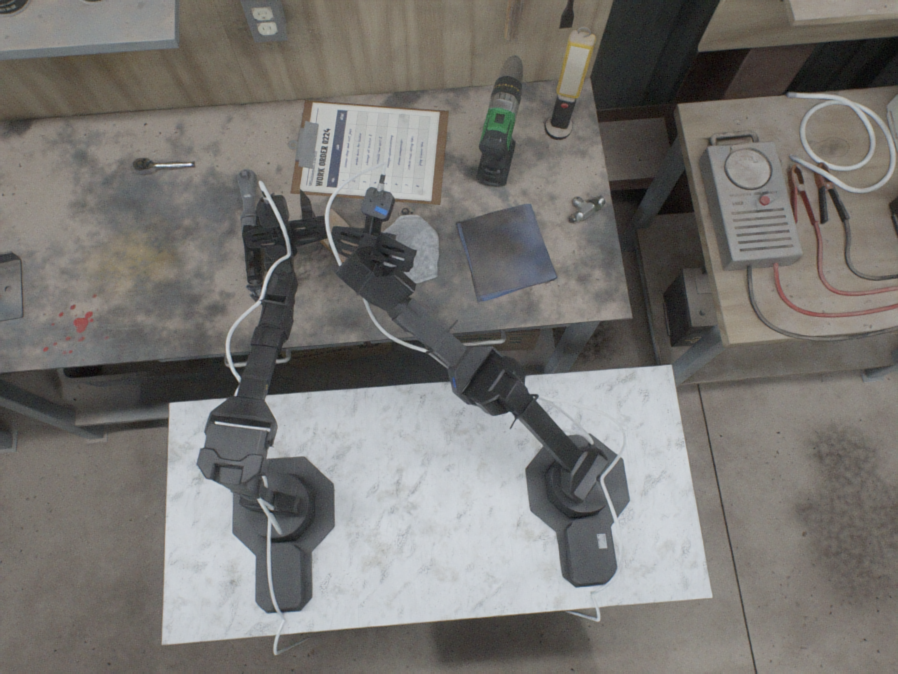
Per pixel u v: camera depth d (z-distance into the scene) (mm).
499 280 1539
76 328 1508
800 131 1832
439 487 1548
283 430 1580
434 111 1661
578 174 1621
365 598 1483
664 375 1623
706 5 1853
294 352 2071
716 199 1726
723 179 1727
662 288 2337
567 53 1403
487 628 2188
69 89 1572
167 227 1575
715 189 1727
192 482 1547
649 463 1566
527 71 1657
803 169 1809
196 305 1524
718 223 1727
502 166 1546
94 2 1156
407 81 1650
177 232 1572
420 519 1528
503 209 1586
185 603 1477
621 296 1538
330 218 1553
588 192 1608
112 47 1150
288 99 1672
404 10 1443
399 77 1634
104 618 2188
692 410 2386
